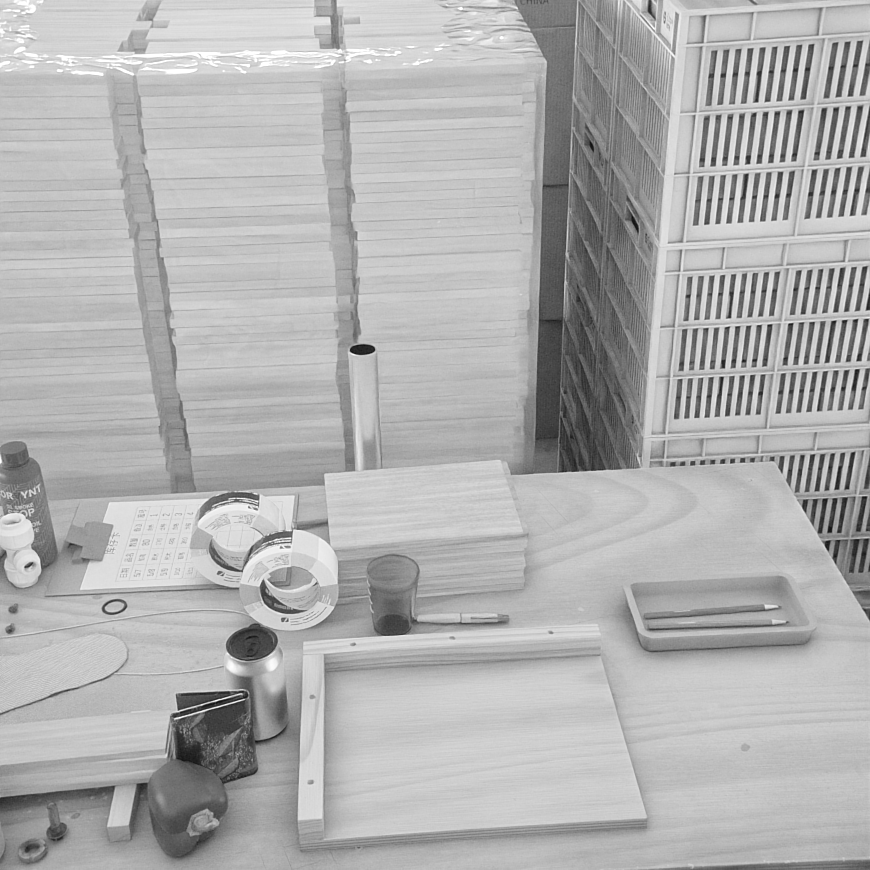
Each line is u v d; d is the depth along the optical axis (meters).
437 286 2.072
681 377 2.160
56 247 1.997
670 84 1.949
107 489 2.227
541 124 3.142
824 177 2.022
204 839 1.338
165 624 1.658
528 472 3.463
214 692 1.386
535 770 1.405
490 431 2.222
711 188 2.013
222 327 2.079
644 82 2.114
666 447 2.229
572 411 3.004
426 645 1.541
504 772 1.403
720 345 2.145
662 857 1.323
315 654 1.533
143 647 1.620
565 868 1.312
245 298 2.054
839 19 1.891
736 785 1.405
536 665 1.552
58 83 1.877
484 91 1.922
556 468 3.478
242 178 1.955
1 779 1.373
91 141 1.913
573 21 3.032
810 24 1.891
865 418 2.238
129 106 1.962
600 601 1.681
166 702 1.533
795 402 2.212
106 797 1.407
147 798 1.405
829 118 1.963
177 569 1.754
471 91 1.921
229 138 1.927
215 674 1.573
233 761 1.408
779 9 1.868
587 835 1.347
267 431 2.189
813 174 2.018
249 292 2.049
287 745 1.466
